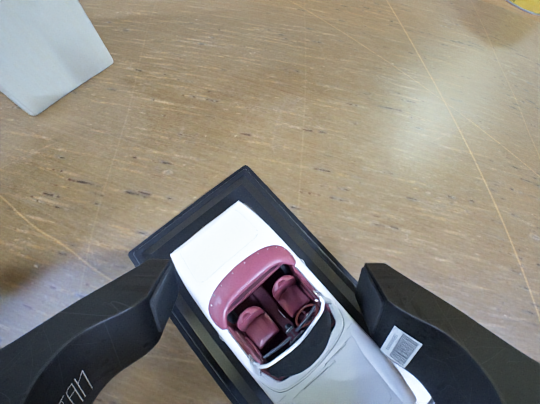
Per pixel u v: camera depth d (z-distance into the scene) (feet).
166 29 0.560
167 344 0.328
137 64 0.514
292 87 0.506
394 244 0.394
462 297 0.368
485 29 0.637
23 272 0.349
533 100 0.542
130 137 0.445
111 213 0.391
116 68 0.508
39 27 0.362
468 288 0.373
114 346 0.213
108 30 0.554
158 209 0.397
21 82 0.395
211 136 0.452
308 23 0.589
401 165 0.449
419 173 0.445
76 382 0.181
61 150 0.429
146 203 0.400
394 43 0.579
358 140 0.465
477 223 0.414
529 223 0.420
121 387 0.305
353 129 0.474
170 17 0.578
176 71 0.509
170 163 0.428
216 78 0.506
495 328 0.352
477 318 0.357
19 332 0.319
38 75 0.410
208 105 0.479
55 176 0.410
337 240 0.392
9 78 0.375
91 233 0.377
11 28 0.332
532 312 0.362
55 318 0.195
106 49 0.479
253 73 0.515
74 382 0.180
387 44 0.575
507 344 0.184
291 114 0.479
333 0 0.634
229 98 0.487
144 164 0.426
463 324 0.206
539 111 0.529
